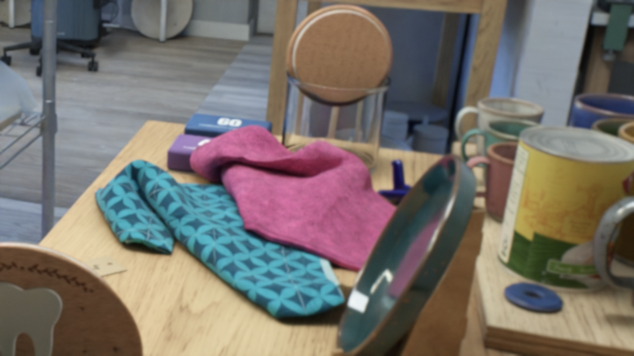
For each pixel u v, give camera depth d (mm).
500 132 834
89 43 4634
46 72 1648
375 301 608
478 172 864
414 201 621
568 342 579
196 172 873
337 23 883
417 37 2989
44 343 380
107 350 377
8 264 364
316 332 614
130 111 3654
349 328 607
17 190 2828
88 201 826
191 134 965
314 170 822
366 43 883
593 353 576
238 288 657
